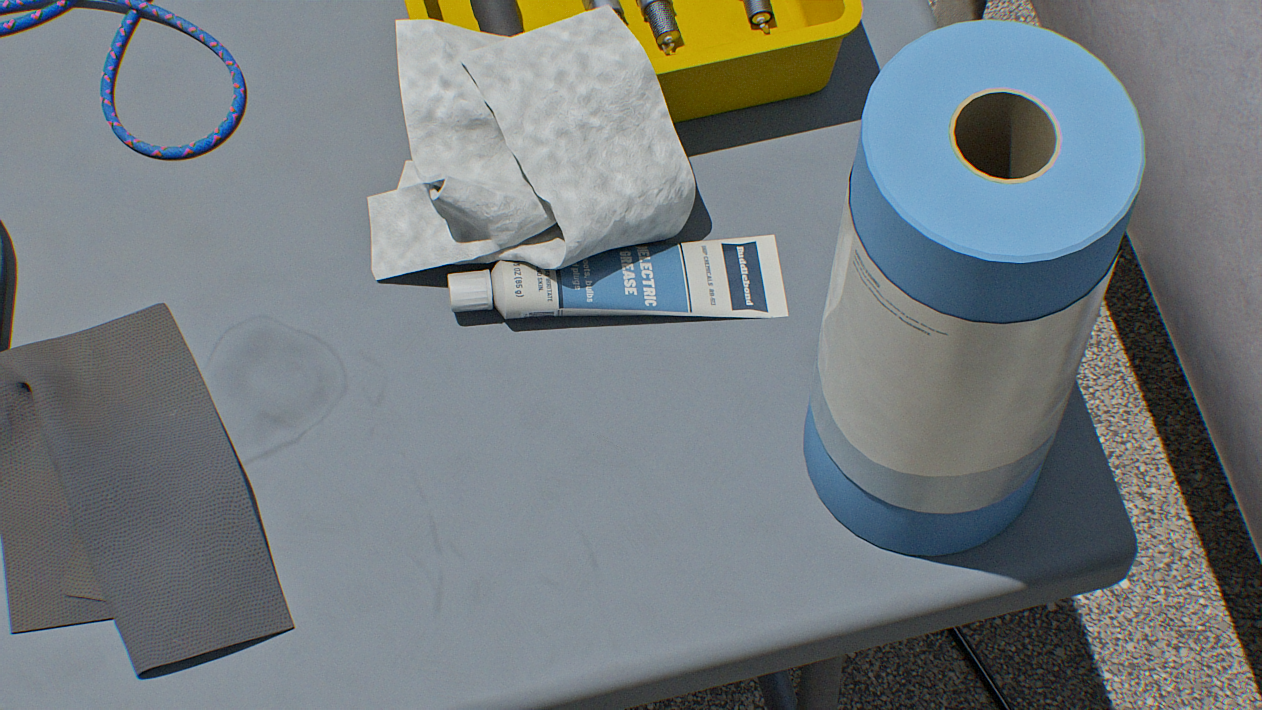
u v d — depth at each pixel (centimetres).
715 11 155.2
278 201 149.5
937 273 119.0
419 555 140.5
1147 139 193.4
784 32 146.7
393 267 146.6
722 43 154.2
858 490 137.9
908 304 121.9
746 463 143.3
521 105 143.2
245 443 143.0
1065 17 201.5
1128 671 219.0
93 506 139.3
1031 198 118.0
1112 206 117.9
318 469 142.5
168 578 138.5
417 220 147.0
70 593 138.6
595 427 143.9
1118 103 120.3
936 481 133.9
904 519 138.0
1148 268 197.2
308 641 138.2
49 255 147.6
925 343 123.7
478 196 142.0
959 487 134.4
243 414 143.7
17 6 154.1
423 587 139.7
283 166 150.4
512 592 139.7
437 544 140.8
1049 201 117.9
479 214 142.5
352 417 143.8
